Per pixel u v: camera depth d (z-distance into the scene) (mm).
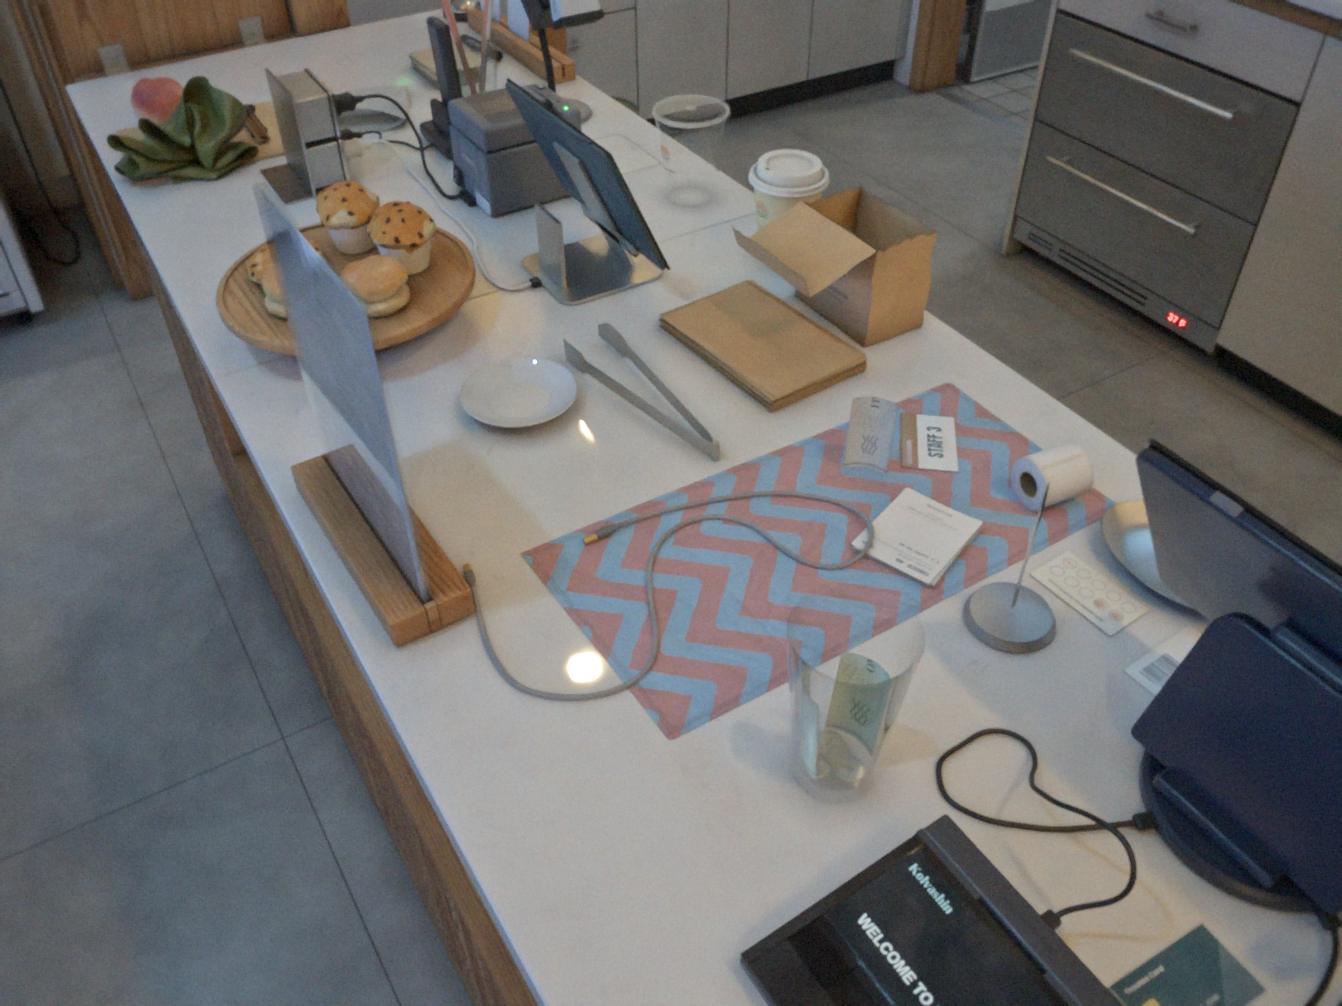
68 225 3396
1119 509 1007
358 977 1635
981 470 1070
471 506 1035
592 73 3500
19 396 2728
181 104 1530
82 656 2099
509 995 1148
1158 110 2610
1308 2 2196
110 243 3015
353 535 959
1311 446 2563
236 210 1480
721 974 702
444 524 1017
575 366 1197
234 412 1145
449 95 1564
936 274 3143
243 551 2313
